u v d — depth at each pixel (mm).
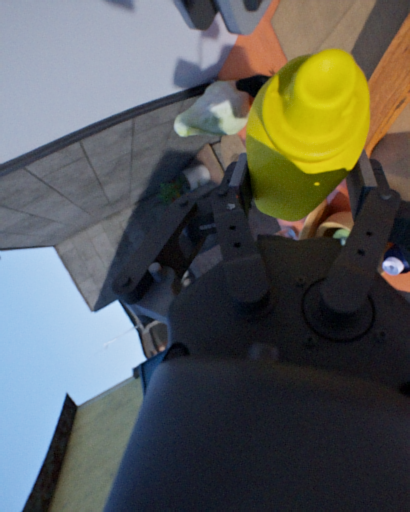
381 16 263
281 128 88
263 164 113
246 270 73
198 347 71
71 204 1485
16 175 741
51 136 477
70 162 887
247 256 80
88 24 288
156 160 1549
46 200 1144
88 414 2804
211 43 431
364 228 74
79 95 400
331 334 63
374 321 61
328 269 75
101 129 534
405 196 327
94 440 2310
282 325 68
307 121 75
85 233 2850
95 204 1881
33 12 255
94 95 422
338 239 83
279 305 73
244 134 615
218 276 85
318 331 64
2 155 446
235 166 135
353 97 69
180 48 407
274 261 83
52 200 1198
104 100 454
